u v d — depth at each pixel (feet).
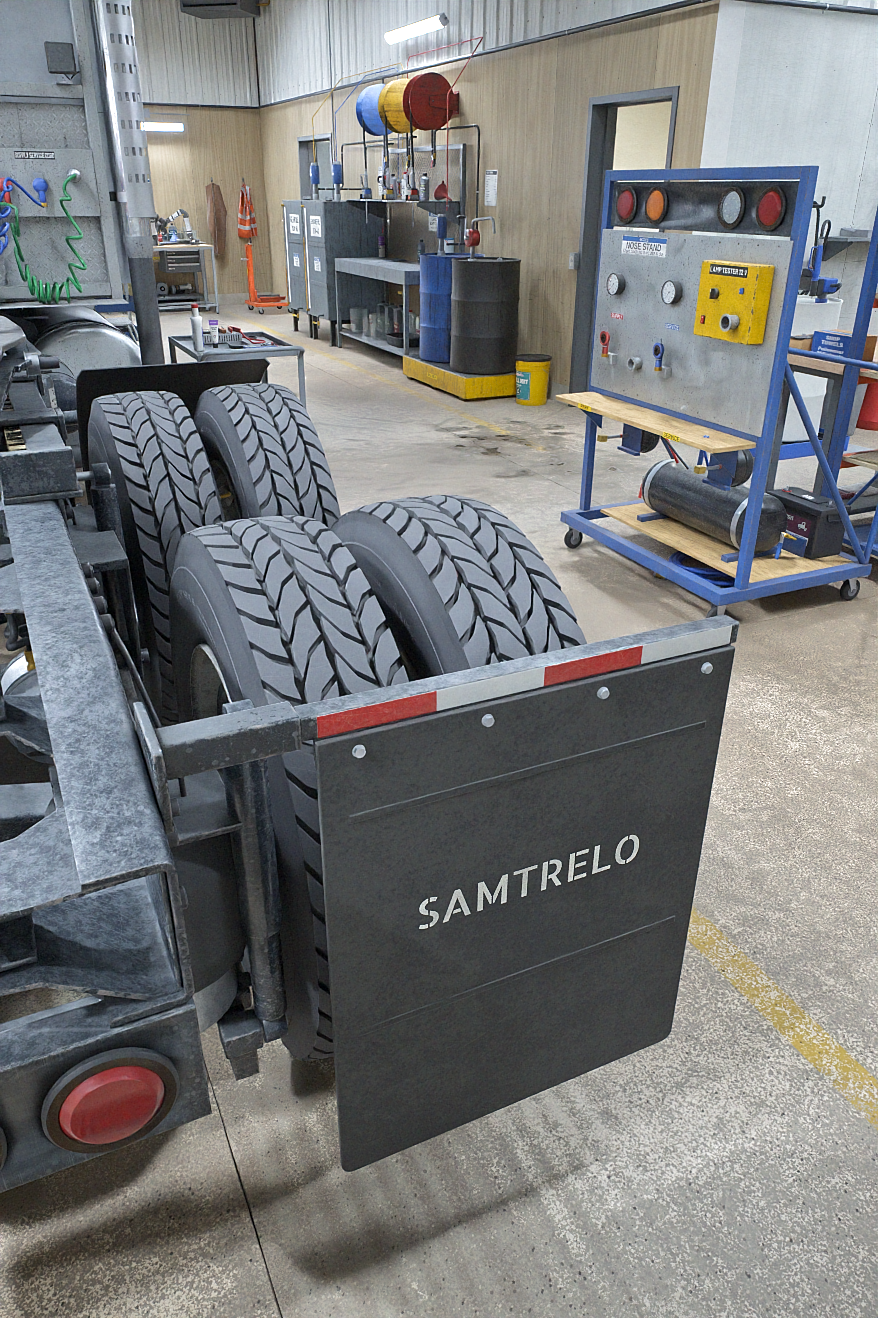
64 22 12.854
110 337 14.728
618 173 12.790
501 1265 5.093
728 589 12.189
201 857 4.245
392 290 34.250
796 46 19.137
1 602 4.197
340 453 20.665
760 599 13.413
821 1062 6.290
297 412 9.051
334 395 26.444
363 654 4.806
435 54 28.221
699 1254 5.151
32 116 12.989
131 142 13.262
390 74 30.710
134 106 13.129
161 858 3.023
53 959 3.166
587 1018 4.957
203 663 6.358
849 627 12.569
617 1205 5.397
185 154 43.395
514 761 3.960
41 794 5.526
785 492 13.632
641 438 13.768
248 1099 6.011
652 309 12.666
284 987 4.796
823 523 12.978
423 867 3.988
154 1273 5.045
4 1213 5.335
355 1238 5.219
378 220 33.363
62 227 13.684
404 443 21.508
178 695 6.992
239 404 8.946
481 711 3.768
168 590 8.199
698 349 12.009
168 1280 5.013
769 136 19.726
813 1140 5.774
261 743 3.400
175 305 43.885
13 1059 3.089
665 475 14.197
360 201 32.440
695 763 4.472
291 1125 5.846
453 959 4.311
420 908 4.080
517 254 26.211
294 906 4.693
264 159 44.648
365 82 32.556
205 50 42.102
